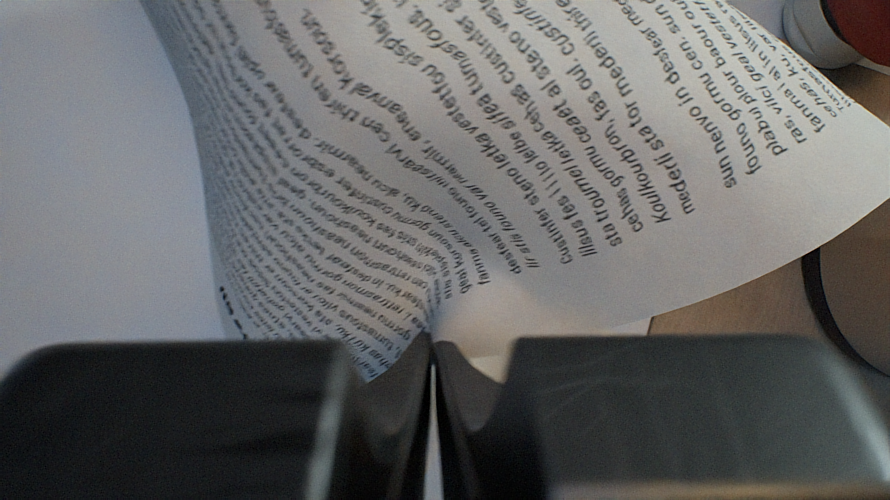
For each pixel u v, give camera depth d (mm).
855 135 109
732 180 105
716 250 109
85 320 253
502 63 100
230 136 127
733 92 105
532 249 123
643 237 111
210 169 151
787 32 283
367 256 134
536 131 105
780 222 106
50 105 250
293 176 118
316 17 98
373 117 104
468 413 78
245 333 173
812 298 284
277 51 101
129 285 255
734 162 105
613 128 104
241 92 113
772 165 105
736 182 105
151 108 255
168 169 256
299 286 144
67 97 251
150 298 256
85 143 252
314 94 102
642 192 108
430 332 151
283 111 108
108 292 254
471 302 132
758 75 108
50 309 251
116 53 253
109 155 253
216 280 178
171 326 257
